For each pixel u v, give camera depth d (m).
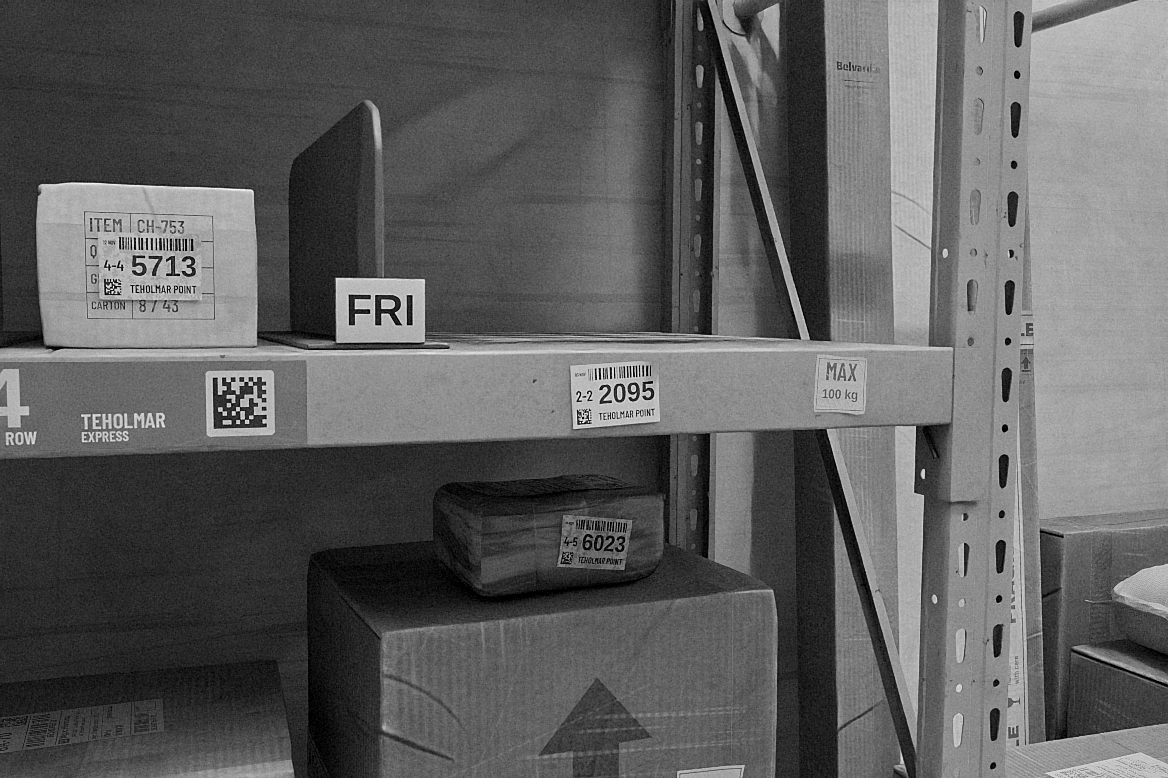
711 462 1.283
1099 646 1.360
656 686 0.837
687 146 1.276
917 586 1.277
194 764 0.755
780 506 1.379
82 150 1.077
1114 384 1.555
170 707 0.866
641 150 1.281
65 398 0.599
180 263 0.680
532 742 0.798
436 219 1.203
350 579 0.893
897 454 1.268
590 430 0.707
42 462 1.084
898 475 1.269
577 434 0.704
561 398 0.699
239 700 0.880
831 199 1.191
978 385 0.809
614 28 1.259
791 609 1.396
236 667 0.958
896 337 1.268
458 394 0.675
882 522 1.213
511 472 1.253
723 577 0.909
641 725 0.834
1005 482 0.839
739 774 0.871
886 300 1.215
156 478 1.122
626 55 1.266
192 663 1.147
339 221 0.794
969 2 0.785
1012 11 0.799
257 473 1.156
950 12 0.802
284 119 1.140
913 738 0.921
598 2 1.250
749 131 1.168
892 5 1.268
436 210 1.202
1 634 1.082
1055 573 1.412
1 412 0.588
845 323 1.196
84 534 1.102
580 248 1.263
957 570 0.817
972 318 0.805
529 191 1.237
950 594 0.816
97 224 0.663
